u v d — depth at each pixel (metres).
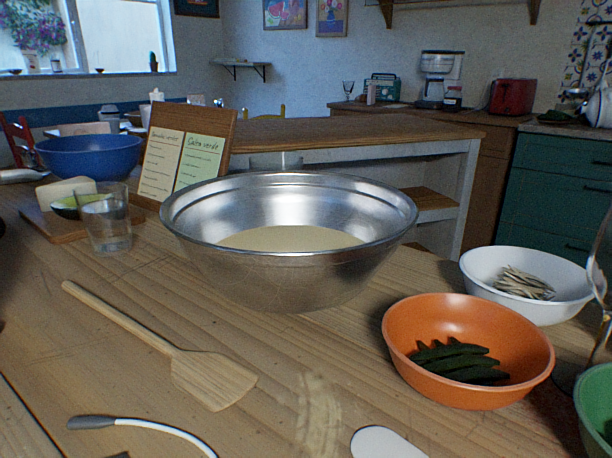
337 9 2.978
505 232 2.145
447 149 1.757
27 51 2.797
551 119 1.899
